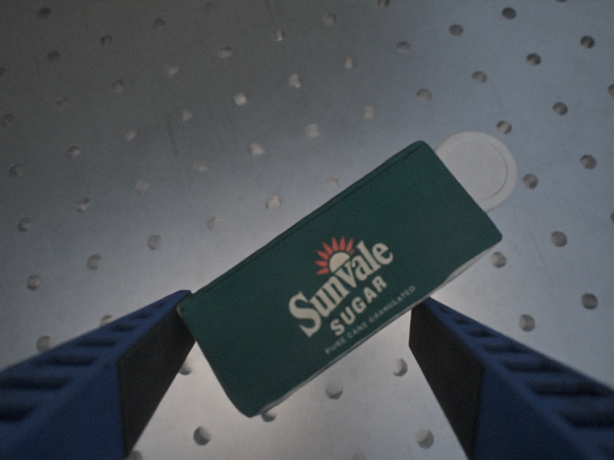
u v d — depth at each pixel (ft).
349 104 1.000
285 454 0.825
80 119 1.022
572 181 0.931
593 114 0.966
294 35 1.052
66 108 1.031
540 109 0.975
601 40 1.011
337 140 0.979
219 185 0.965
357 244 0.333
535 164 0.944
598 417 0.196
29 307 0.917
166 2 1.093
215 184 0.966
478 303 0.877
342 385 0.850
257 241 0.930
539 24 1.029
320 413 0.840
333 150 0.973
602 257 0.888
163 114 1.015
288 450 0.826
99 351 0.247
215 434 0.839
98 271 0.929
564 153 0.947
